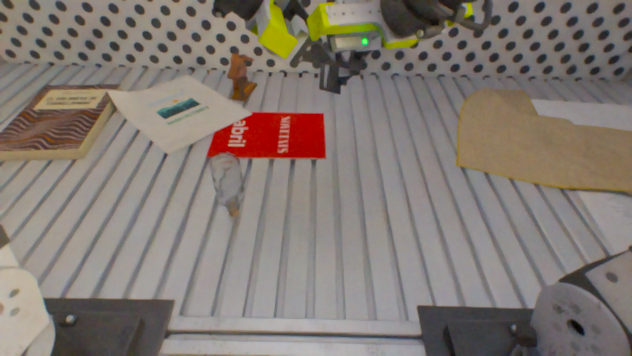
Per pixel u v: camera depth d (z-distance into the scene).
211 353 0.351
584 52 0.837
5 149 0.601
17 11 0.791
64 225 0.513
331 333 0.369
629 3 0.766
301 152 0.645
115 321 0.350
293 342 0.360
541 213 0.553
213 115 0.725
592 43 0.823
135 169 0.610
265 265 0.472
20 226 0.515
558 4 0.768
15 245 0.487
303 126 0.705
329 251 0.491
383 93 0.813
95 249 0.485
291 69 0.871
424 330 0.366
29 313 0.255
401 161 0.637
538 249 0.503
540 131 0.663
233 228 0.527
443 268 0.476
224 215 0.534
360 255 0.488
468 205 0.562
